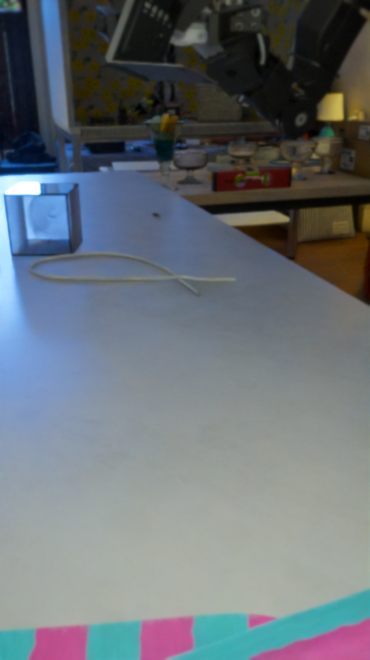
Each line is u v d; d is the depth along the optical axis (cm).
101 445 34.1
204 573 25.2
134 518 28.4
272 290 59.2
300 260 356.2
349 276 326.3
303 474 31.4
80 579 24.9
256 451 33.4
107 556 26.1
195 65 390.4
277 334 48.9
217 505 29.2
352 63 412.7
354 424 36.0
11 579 25.0
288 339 47.9
